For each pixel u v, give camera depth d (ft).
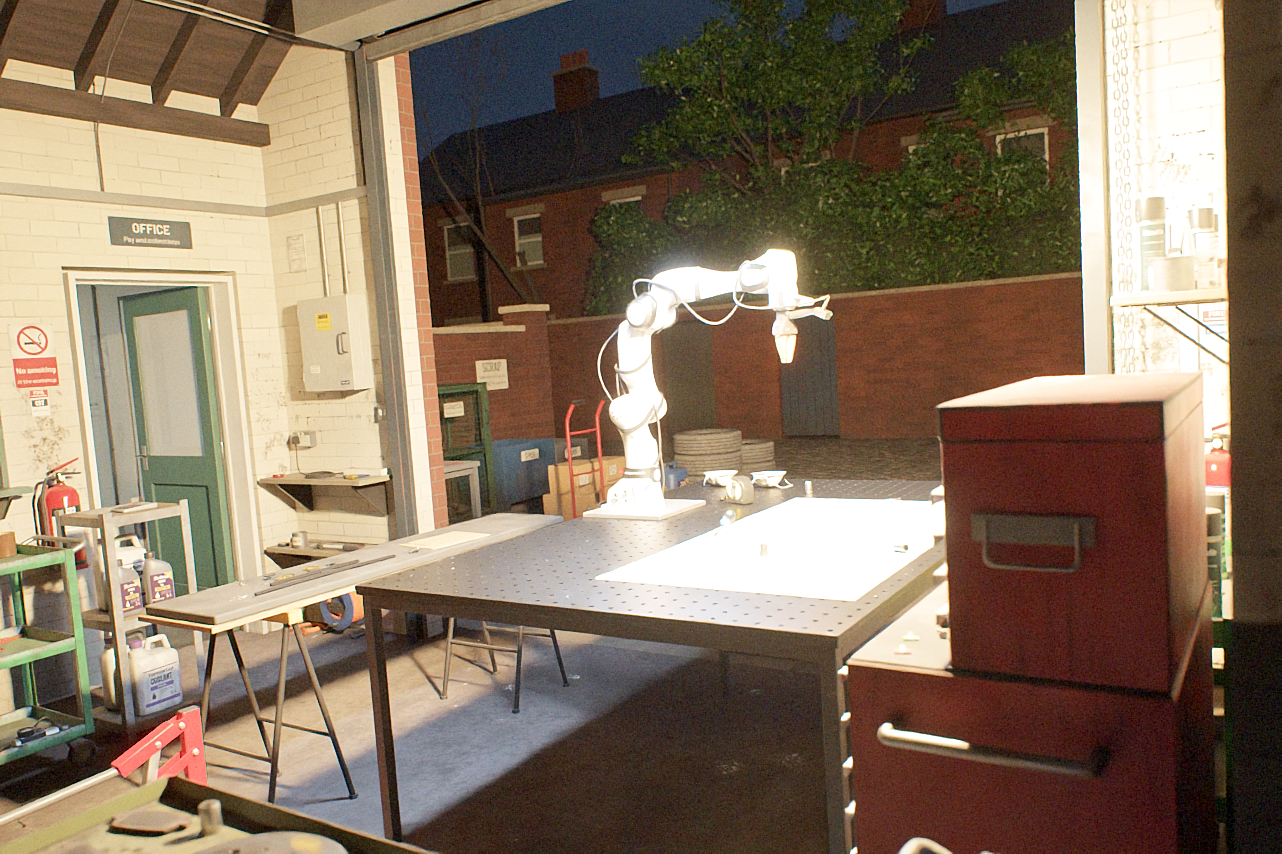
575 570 8.312
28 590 15.026
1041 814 4.532
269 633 18.470
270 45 17.051
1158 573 4.189
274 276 18.672
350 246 17.458
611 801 10.627
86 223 15.802
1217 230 8.140
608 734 12.491
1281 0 3.292
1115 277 10.896
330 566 11.671
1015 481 4.467
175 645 18.077
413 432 17.201
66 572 13.551
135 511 13.315
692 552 8.704
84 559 15.215
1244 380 3.466
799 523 9.727
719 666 13.620
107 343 22.045
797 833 9.669
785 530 9.419
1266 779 3.562
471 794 11.031
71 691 15.540
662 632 6.739
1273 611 3.494
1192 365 9.192
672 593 7.314
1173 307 10.622
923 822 4.847
